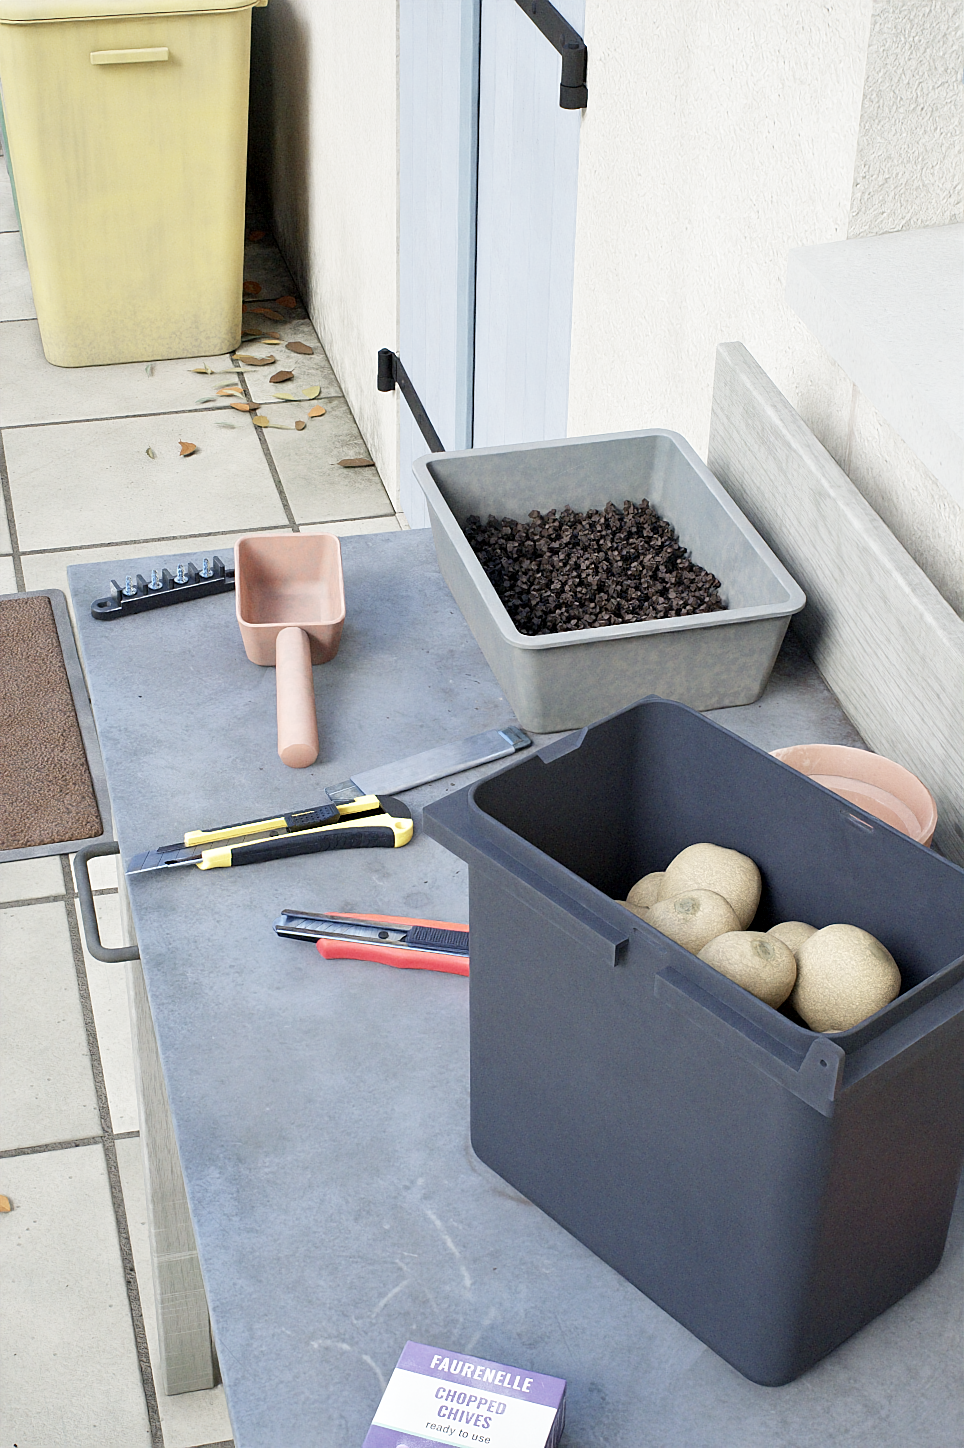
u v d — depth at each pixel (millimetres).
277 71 4081
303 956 1308
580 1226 1114
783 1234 993
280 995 1280
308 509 3476
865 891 1069
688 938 1043
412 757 1460
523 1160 1132
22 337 3963
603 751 1119
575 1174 1099
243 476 3563
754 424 1631
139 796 1432
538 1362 1069
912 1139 1016
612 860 1162
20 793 2848
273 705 1519
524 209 2528
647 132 2065
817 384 1736
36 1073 2448
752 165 1815
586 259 2306
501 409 2746
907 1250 1071
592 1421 1042
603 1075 1049
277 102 4122
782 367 1805
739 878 1097
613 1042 1032
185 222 3753
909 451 1584
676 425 2085
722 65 1855
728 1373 1066
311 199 3887
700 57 1904
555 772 1100
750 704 1530
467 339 2831
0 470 3568
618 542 1638
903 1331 1088
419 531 1715
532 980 1064
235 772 1456
